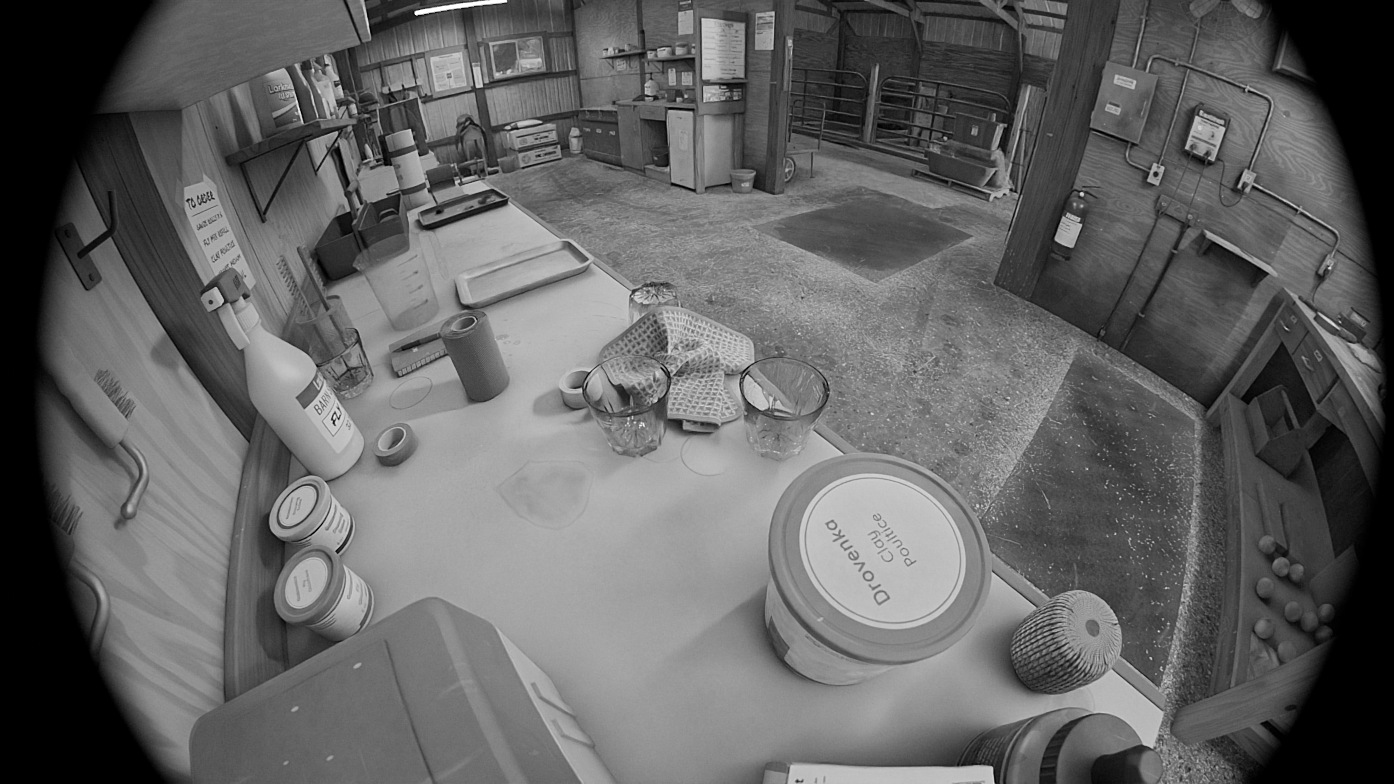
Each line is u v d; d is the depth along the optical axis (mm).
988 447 1512
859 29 8350
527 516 380
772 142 3705
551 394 515
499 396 512
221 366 327
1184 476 1282
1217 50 877
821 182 4532
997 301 2450
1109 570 1040
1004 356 1981
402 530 356
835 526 233
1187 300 1559
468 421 477
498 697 140
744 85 3579
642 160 4536
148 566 138
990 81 6693
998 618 289
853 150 6481
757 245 2989
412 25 4070
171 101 216
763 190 4101
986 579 197
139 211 197
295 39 262
